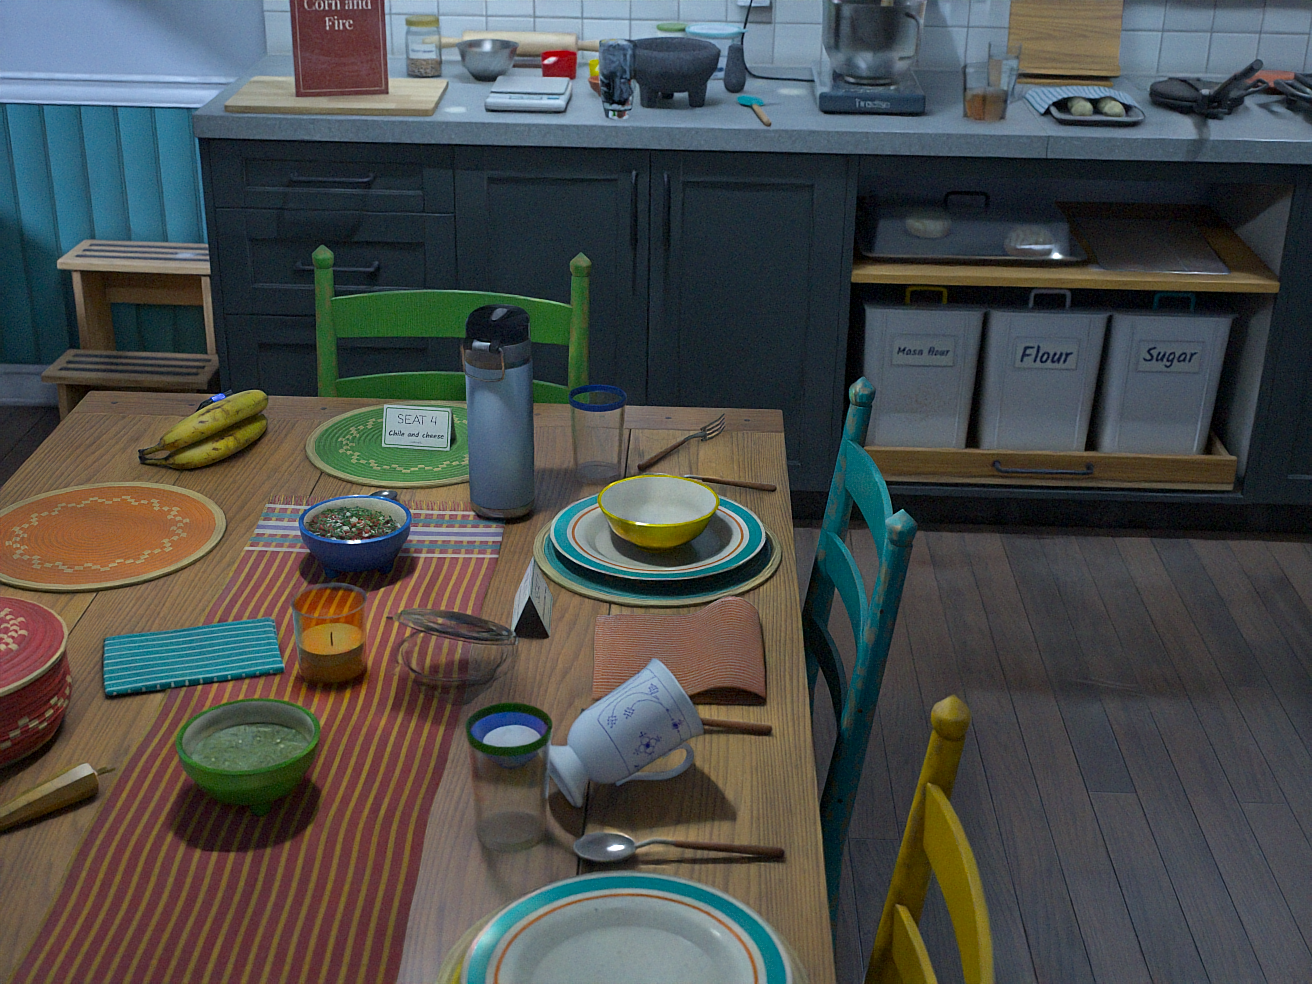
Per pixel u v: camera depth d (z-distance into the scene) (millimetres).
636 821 1577
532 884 1491
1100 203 4161
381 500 2049
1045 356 3784
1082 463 3784
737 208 3579
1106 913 2667
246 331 3715
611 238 3613
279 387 3773
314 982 1370
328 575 1994
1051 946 2593
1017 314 3740
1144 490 3823
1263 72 4005
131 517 2126
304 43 3552
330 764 1650
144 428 2399
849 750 1893
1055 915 2660
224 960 1393
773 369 3721
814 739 3099
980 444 3912
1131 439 3867
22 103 4164
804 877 1507
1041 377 3808
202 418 2252
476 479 2124
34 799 1555
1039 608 3565
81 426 2401
